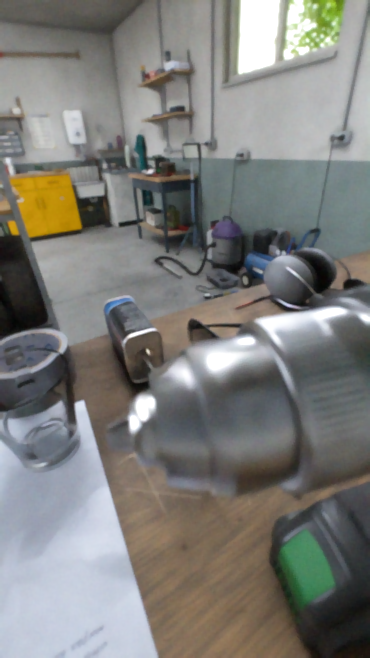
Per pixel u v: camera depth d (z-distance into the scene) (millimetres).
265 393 59
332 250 2226
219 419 57
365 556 151
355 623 152
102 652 173
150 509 242
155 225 4013
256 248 2497
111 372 392
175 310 2398
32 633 182
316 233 2299
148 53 3492
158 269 3208
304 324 68
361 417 58
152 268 3242
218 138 2915
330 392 57
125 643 176
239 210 2979
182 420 59
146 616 187
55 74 4023
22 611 190
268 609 187
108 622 184
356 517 162
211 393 59
